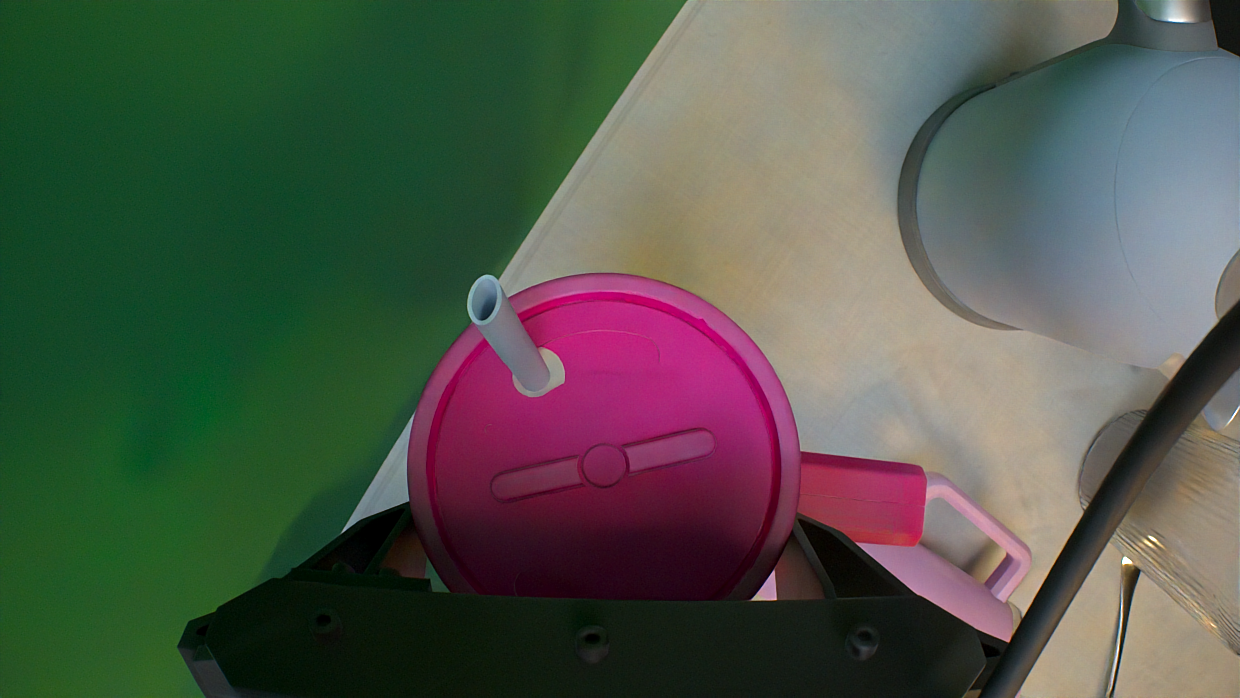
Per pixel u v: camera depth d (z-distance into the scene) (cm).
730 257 47.8
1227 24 83.2
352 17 13.4
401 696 9.7
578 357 17.8
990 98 37.2
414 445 17.1
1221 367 5.5
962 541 49.2
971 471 48.5
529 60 25.4
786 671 10.2
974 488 48.7
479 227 34.8
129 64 8.7
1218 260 22.9
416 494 16.9
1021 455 48.1
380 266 24.9
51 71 7.4
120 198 10.3
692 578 16.6
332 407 30.0
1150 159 23.5
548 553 16.8
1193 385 5.9
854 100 45.9
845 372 48.3
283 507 31.9
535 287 17.8
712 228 47.7
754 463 17.1
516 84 25.9
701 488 17.0
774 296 47.9
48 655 15.9
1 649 13.3
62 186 8.8
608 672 10.2
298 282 19.2
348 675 9.9
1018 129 30.5
